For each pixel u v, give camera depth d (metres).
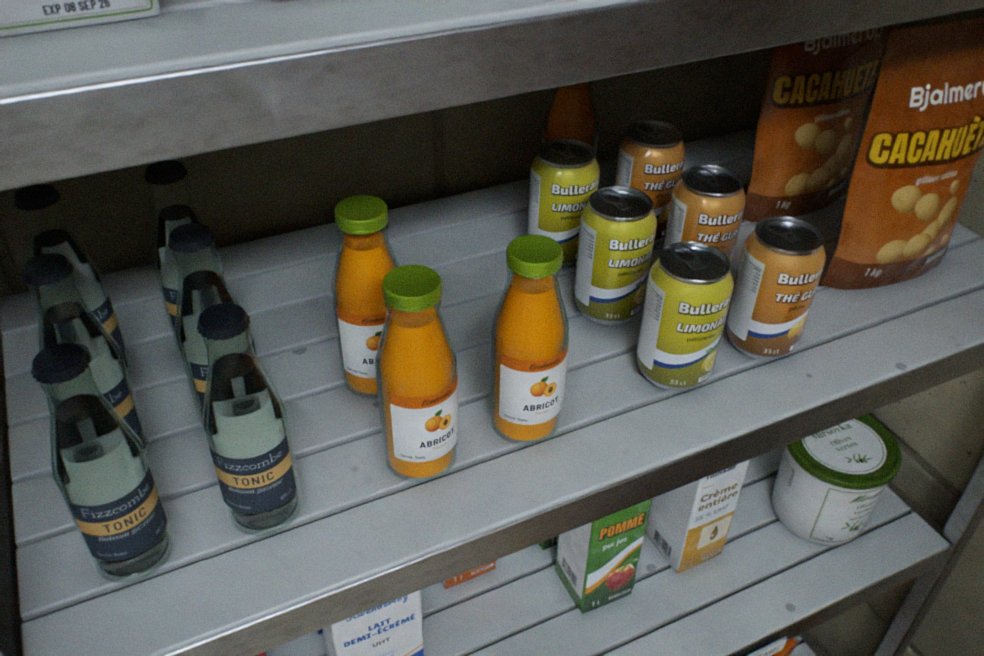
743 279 0.719
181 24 0.363
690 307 0.656
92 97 0.325
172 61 0.333
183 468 0.645
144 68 0.329
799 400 0.714
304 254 0.871
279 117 0.362
